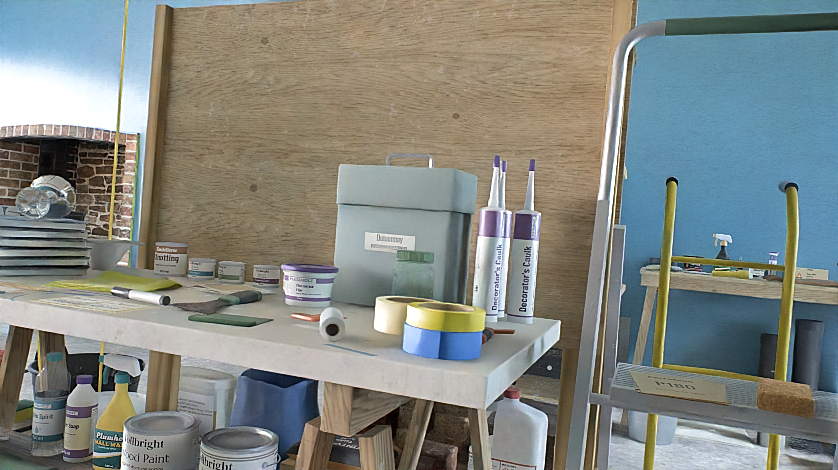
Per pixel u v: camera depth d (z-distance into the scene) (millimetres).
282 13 1706
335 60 1648
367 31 1617
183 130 1815
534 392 3342
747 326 3616
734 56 3662
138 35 5207
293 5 1695
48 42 5560
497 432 1599
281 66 1705
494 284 1187
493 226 1183
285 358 829
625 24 1367
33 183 1408
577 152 1430
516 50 1482
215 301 1111
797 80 3549
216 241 1769
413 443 1308
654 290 3224
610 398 917
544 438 1616
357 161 1621
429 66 1557
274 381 2222
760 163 3606
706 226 3699
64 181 1417
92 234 6361
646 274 3212
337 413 824
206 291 1300
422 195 1228
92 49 5380
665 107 3787
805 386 892
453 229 1226
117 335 929
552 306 1443
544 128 1456
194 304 1062
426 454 1761
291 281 1190
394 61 1590
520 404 1638
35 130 5562
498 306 1263
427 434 1913
